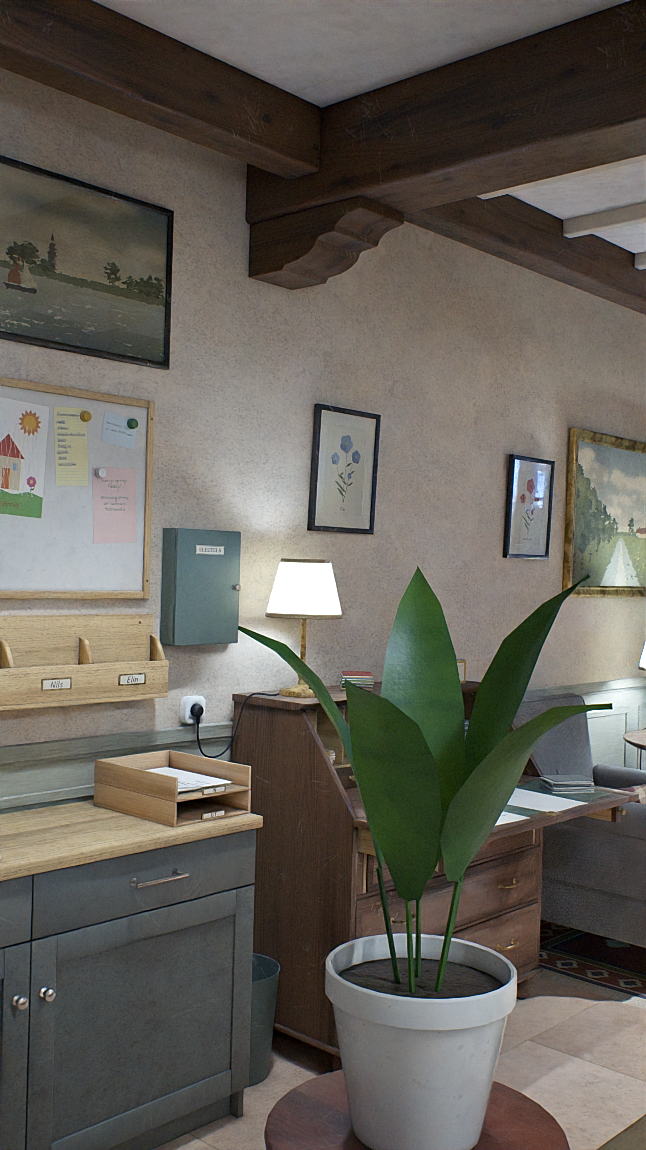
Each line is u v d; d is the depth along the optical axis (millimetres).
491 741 1180
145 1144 2796
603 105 2679
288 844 3330
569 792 3616
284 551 3686
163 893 2751
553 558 4899
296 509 3722
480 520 4491
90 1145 2611
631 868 3942
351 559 3929
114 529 3171
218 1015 2904
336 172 3259
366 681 3644
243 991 2957
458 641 4403
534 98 2809
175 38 2895
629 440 5274
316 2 2690
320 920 3239
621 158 2878
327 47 2921
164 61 2875
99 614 3142
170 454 3326
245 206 3519
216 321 3444
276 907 3360
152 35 2845
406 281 4110
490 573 4551
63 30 2654
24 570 2963
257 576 3599
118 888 2651
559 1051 3462
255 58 2996
